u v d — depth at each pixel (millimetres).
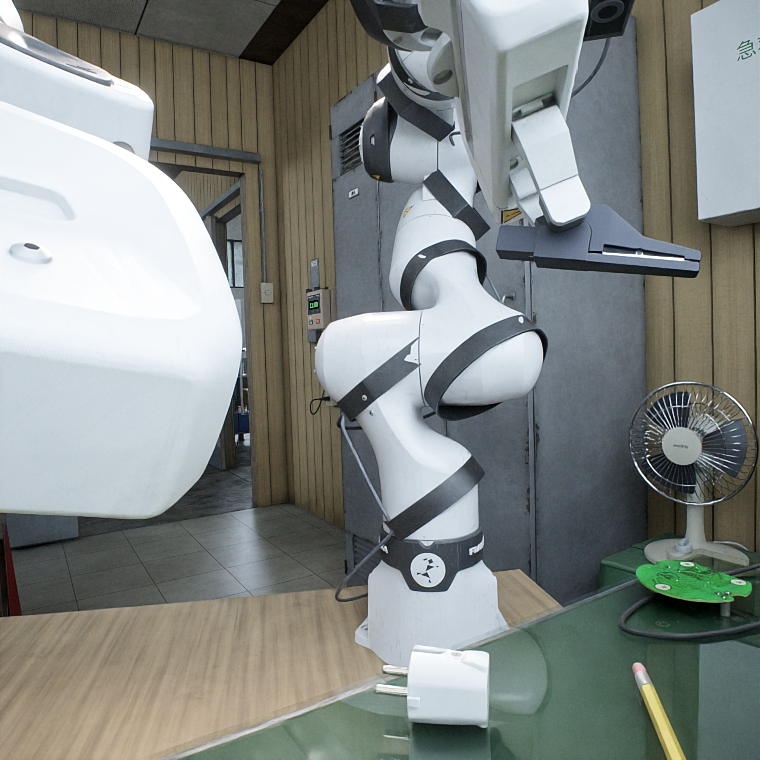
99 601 2223
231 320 95
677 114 1435
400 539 622
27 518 2880
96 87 143
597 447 1431
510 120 249
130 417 84
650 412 1251
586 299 1399
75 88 141
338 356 633
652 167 1503
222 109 3426
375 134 750
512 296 1322
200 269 101
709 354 1403
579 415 1392
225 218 4645
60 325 77
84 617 764
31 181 111
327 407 3167
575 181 258
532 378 613
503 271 1348
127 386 82
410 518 619
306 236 3288
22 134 112
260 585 2351
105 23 3026
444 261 681
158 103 3231
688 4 1390
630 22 1484
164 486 94
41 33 2911
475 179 773
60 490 88
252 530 3108
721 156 1209
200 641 693
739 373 1344
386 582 649
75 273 88
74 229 101
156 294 92
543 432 1327
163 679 610
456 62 287
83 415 82
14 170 110
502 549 1396
